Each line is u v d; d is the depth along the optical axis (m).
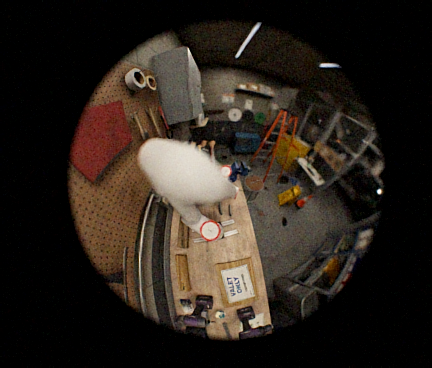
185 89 0.364
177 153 0.102
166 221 0.509
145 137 0.290
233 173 0.839
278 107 1.890
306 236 1.069
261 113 2.081
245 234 0.559
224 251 0.470
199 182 0.109
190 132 1.345
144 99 0.212
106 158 0.097
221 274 0.340
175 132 0.764
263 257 0.960
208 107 1.854
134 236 0.188
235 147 2.445
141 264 0.143
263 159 2.760
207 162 0.124
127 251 0.108
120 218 0.148
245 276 0.326
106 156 0.096
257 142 2.379
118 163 0.166
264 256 0.970
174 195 0.107
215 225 0.394
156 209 0.435
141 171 0.318
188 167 0.102
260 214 1.506
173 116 0.513
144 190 0.334
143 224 0.274
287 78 0.890
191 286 0.256
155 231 0.364
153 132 0.389
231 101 1.785
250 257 0.425
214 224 0.397
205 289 0.256
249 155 2.857
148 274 0.148
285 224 1.328
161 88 0.288
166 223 0.499
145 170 0.120
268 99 1.702
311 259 0.652
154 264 0.227
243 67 0.948
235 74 1.126
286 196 1.488
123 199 0.185
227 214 0.668
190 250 0.450
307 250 0.860
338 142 1.723
